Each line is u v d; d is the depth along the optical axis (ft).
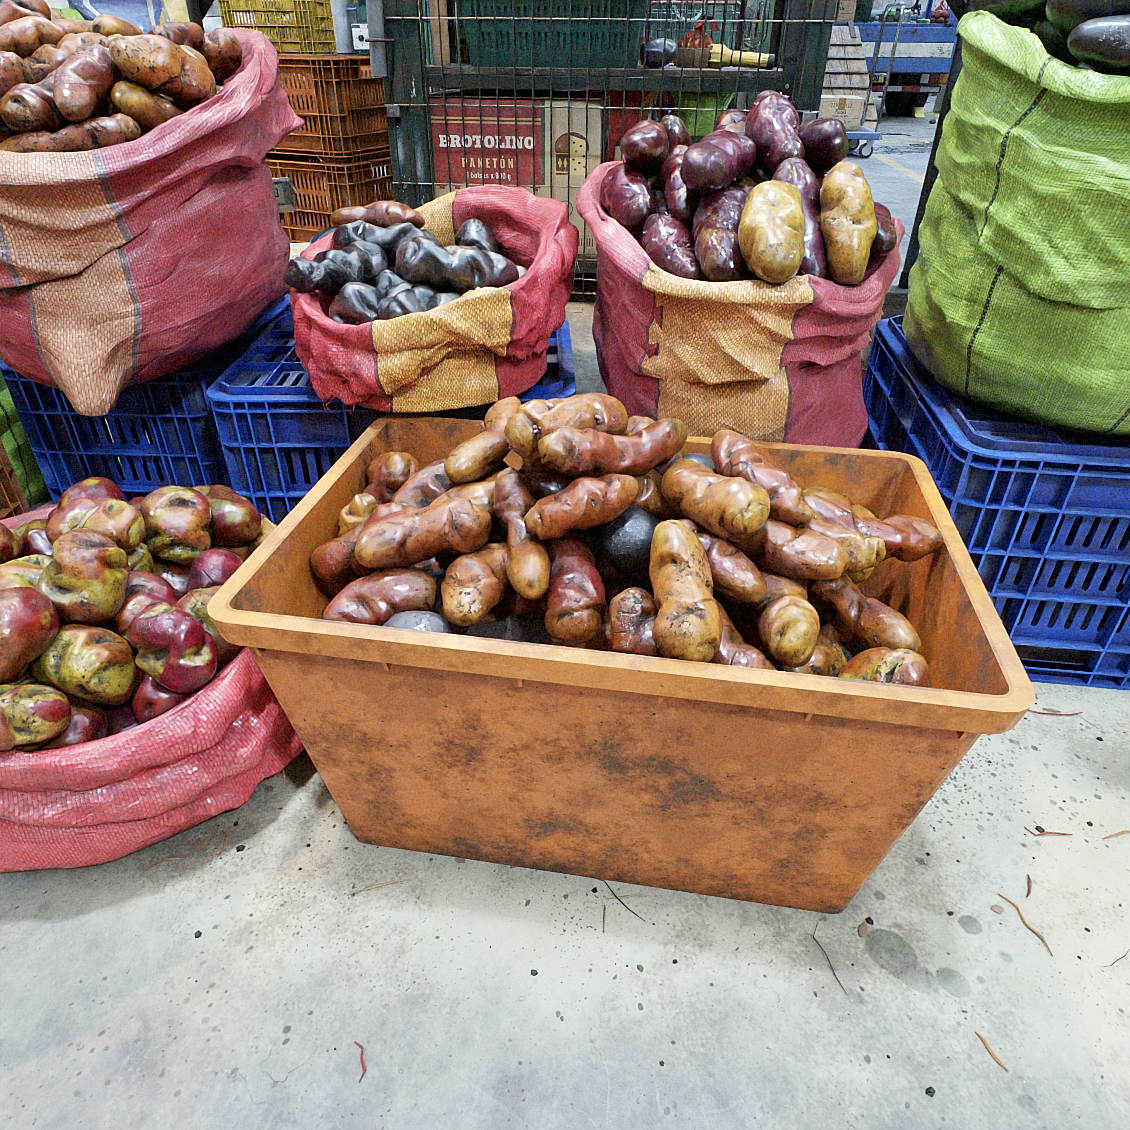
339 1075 2.047
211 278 3.048
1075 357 2.651
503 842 2.482
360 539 2.108
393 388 2.807
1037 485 2.902
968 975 2.280
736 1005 2.204
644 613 1.983
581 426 2.154
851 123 18.315
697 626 1.808
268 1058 2.080
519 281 2.795
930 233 3.133
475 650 1.846
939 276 3.033
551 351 3.719
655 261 2.794
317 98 8.652
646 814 2.247
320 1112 1.976
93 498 2.751
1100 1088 2.036
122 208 2.765
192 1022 2.154
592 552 2.408
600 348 3.291
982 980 2.264
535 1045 2.112
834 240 2.618
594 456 2.094
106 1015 2.168
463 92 7.883
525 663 1.843
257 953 2.318
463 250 2.851
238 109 2.860
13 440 4.196
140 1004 2.193
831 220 2.618
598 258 3.433
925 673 1.843
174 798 2.355
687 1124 1.961
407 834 2.550
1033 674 3.355
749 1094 2.018
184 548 2.751
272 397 3.224
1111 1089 2.034
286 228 9.705
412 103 7.286
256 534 3.003
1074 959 2.323
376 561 2.095
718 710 1.903
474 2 7.055
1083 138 2.420
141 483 3.822
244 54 3.335
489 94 7.627
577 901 2.467
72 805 2.214
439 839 2.537
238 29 3.451
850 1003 2.211
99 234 2.772
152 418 3.592
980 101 2.664
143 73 2.652
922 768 1.919
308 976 2.262
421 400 2.902
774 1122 1.966
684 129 3.322
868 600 2.133
